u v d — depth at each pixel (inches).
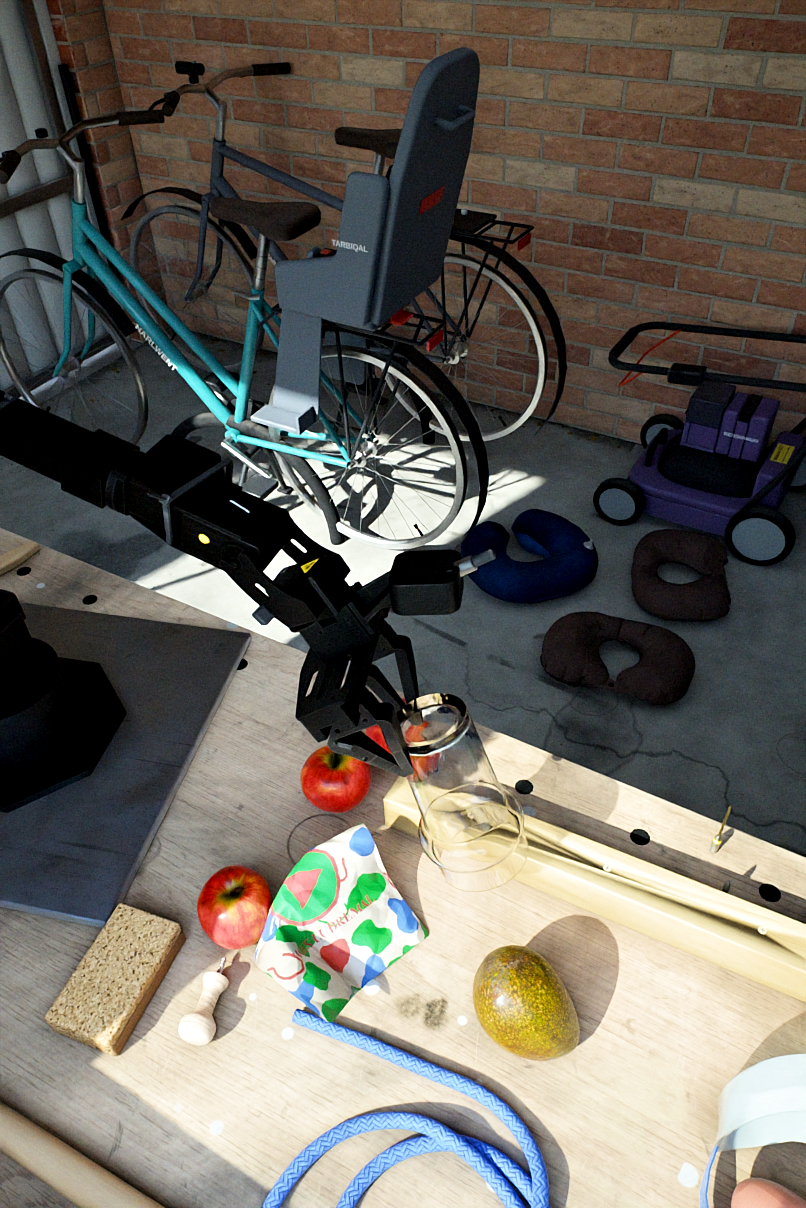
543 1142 25.80
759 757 78.54
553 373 116.84
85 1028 27.57
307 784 33.33
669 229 98.37
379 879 30.93
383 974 29.67
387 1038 28.13
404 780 33.39
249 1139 26.14
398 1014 28.67
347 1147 25.89
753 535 95.64
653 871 30.21
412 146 64.48
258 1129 26.32
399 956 30.01
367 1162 25.58
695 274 99.84
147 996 28.91
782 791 75.80
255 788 35.48
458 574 23.27
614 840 33.14
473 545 95.76
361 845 30.53
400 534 104.25
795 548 99.74
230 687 39.61
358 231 69.07
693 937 29.07
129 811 34.29
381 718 24.37
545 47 93.58
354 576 98.89
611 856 30.69
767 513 93.16
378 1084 27.13
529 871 31.22
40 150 120.75
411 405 116.62
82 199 90.19
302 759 36.48
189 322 145.72
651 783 76.90
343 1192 25.05
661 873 30.14
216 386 103.00
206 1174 25.50
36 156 120.61
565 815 34.03
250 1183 25.30
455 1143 25.08
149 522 24.54
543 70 95.16
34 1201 25.16
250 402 99.08
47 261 97.48
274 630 92.88
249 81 113.59
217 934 29.18
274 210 79.34
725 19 84.28
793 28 82.00
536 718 82.77
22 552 46.63
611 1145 25.68
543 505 107.47
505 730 81.84
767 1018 28.16
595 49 91.29
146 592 44.64
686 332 104.42
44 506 111.07
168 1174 25.54
